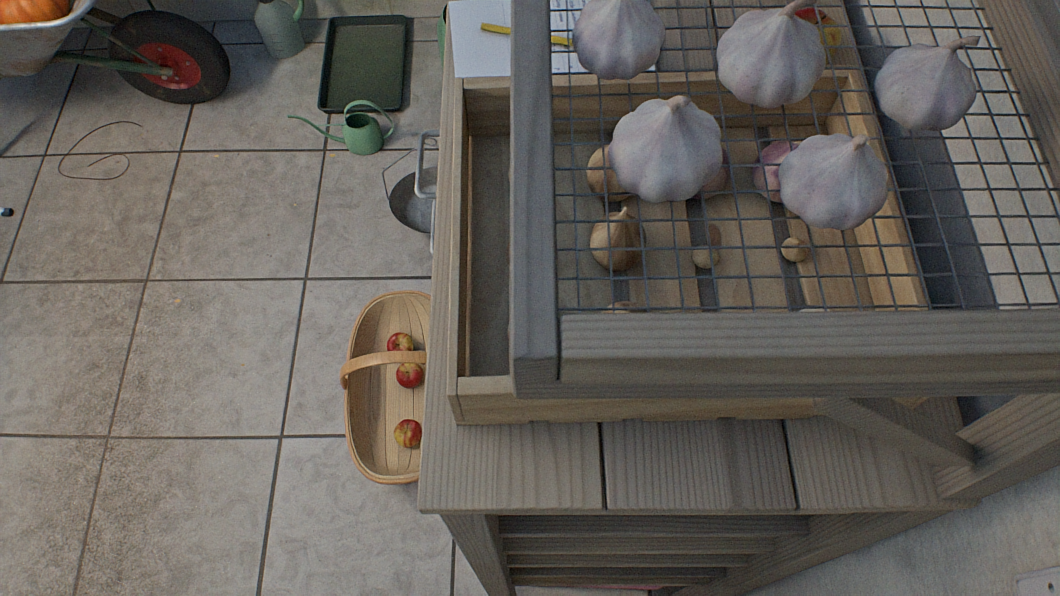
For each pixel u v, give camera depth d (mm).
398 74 2447
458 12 792
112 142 2344
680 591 1556
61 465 1860
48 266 2137
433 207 987
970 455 500
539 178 351
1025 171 537
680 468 570
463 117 649
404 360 1681
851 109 649
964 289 622
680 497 560
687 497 560
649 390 353
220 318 2048
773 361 311
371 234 2166
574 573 1188
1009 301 559
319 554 1756
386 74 2448
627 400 540
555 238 337
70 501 1817
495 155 703
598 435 585
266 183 2256
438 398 600
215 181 2263
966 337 309
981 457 500
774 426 584
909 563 713
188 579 1733
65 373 1980
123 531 1786
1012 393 359
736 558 1067
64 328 2043
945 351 307
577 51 406
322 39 2530
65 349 2013
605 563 1067
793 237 646
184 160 2303
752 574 1041
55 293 2095
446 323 631
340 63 2471
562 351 311
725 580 1189
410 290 1931
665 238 657
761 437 580
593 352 309
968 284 615
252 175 2271
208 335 2024
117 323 2048
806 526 827
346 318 2040
